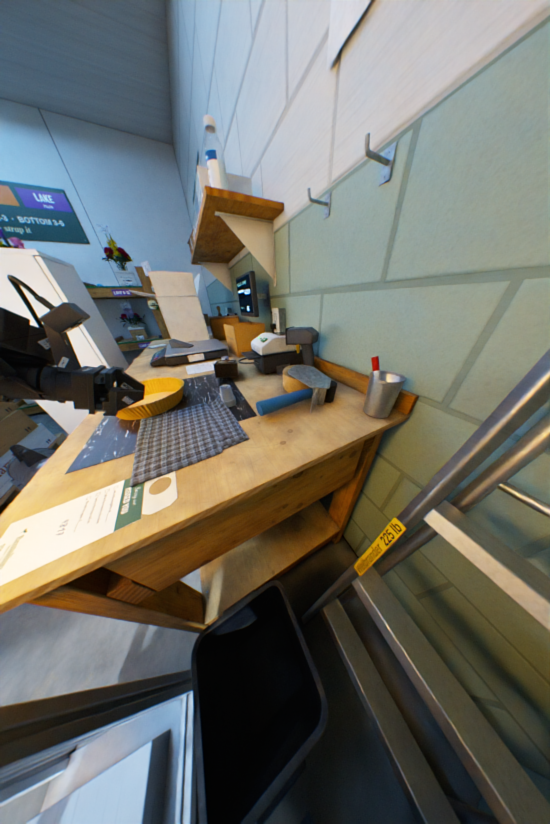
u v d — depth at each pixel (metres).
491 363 0.272
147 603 0.343
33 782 0.342
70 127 1.535
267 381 0.597
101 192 1.783
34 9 0.949
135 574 0.268
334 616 0.499
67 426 0.883
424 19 0.227
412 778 0.318
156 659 0.606
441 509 0.229
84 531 0.207
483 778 0.205
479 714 0.250
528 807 0.195
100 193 1.783
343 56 0.317
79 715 0.231
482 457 0.176
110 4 0.949
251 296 0.768
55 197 1.668
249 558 0.699
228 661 0.524
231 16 0.535
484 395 0.290
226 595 0.609
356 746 0.475
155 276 0.835
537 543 0.284
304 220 0.527
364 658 0.443
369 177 0.342
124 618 0.315
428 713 0.512
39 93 1.331
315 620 0.679
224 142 0.823
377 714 0.370
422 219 0.292
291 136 0.474
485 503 0.332
